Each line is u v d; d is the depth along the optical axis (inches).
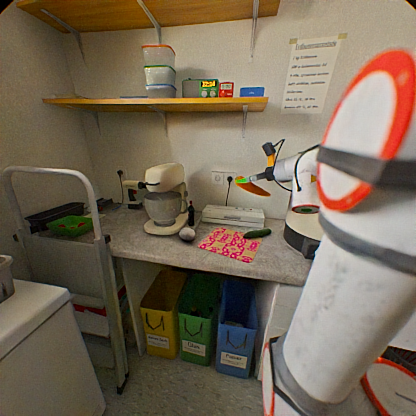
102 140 49.18
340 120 6.57
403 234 5.01
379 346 7.45
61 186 44.30
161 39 37.72
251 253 31.84
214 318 44.00
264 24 33.90
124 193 54.39
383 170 4.19
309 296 8.85
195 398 39.81
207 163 45.87
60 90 42.23
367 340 7.32
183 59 38.37
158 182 32.36
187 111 41.27
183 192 43.49
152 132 45.61
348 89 6.32
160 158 47.85
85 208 50.80
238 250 32.63
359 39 32.34
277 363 11.81
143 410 38.04
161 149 46.85
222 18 33.96
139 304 42.95
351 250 6.22
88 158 51.03
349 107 6.08
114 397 39.81
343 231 6.21
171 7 31.77
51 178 41.88
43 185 40.41
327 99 36.17
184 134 44.24
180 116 42.81
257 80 37.19
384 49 32.23
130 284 38.25
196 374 43.71
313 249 28.50
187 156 46.20
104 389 41.01
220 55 36.85
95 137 49.26
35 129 38.06
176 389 41.10
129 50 39.79
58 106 42.05
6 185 29.19
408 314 6.53
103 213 47.67
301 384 10.45
